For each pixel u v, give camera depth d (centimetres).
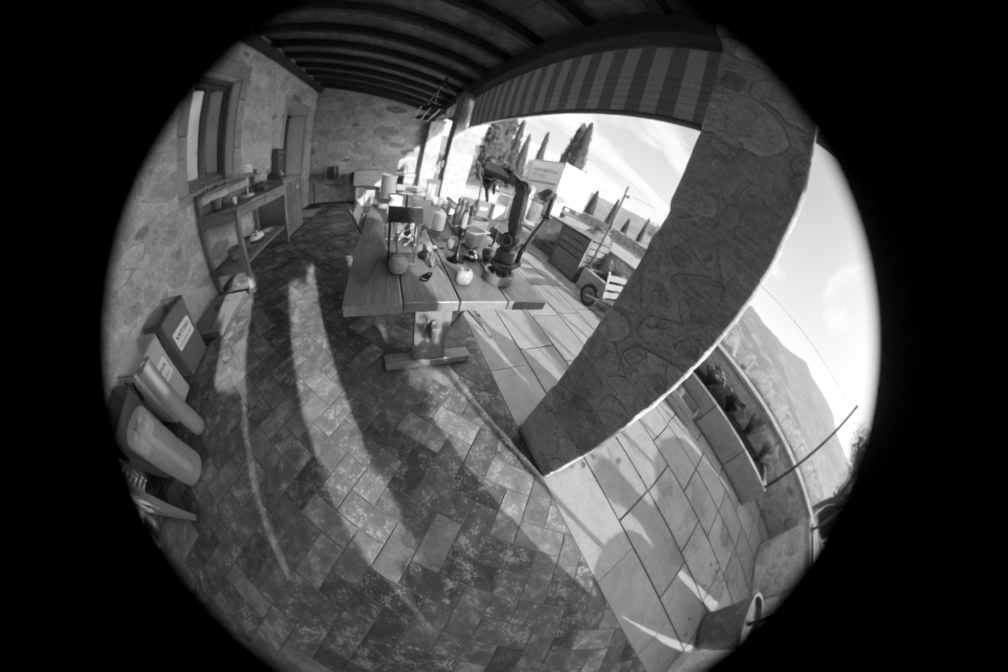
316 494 69.9
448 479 99.6
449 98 230.9
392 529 73.0
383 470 92.3
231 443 60.0
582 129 1753.9
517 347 190.7
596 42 36.7
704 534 83.1
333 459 85.9
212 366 77.7
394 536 70.7
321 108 217.8
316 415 97.9
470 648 34.8
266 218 182.8
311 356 122.2
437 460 105.4
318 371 117.1
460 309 83.7
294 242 222.9
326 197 381.4
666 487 118.1
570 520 95.0
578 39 41.7
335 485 77.3
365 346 144.1
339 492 75.8
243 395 81.5
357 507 74.3
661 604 46.5
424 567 63.9
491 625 46.5
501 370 166.0
